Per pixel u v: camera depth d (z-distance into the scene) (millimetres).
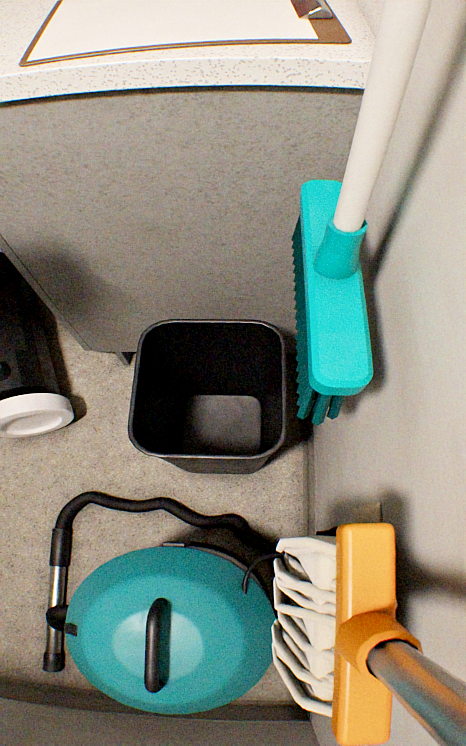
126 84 408
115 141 497
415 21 180
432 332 358
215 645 571
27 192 580
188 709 574
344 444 705
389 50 201
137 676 547
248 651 589
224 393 1181
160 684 529
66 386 1212
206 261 750
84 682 899
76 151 510
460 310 305
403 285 430
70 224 653
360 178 300
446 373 330
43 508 1078
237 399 1183
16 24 445
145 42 390
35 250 717
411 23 182
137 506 1049
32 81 396
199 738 693
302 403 476
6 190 573
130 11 431
